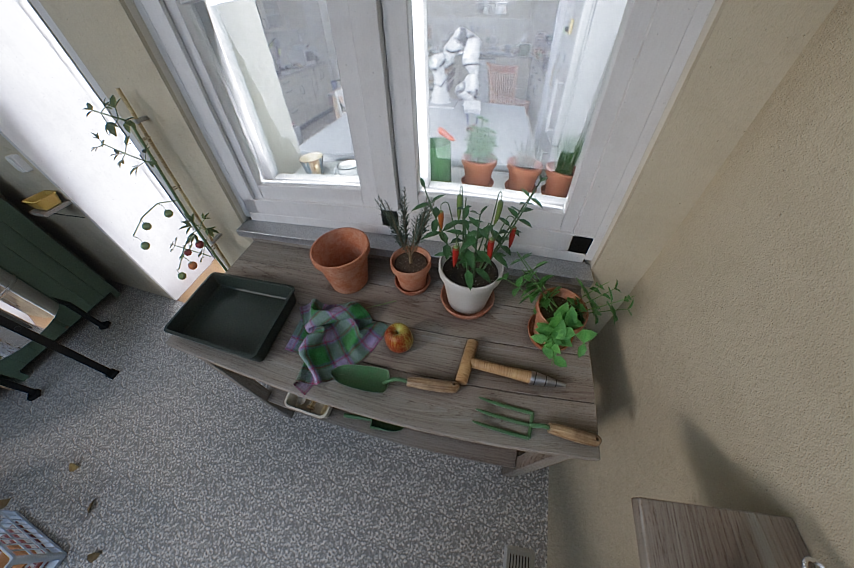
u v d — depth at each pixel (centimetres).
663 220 56.4
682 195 51.1
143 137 68.3
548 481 104.9
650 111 44.8
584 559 64.4
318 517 97.5
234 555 86.8
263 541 90.6
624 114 46.5
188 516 94.5
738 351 37.1
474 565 86.2
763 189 36.0
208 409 127.1
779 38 30.4
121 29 49.8
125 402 127.1
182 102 63.7
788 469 26.6
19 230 124.4
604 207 61.7
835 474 22.3
